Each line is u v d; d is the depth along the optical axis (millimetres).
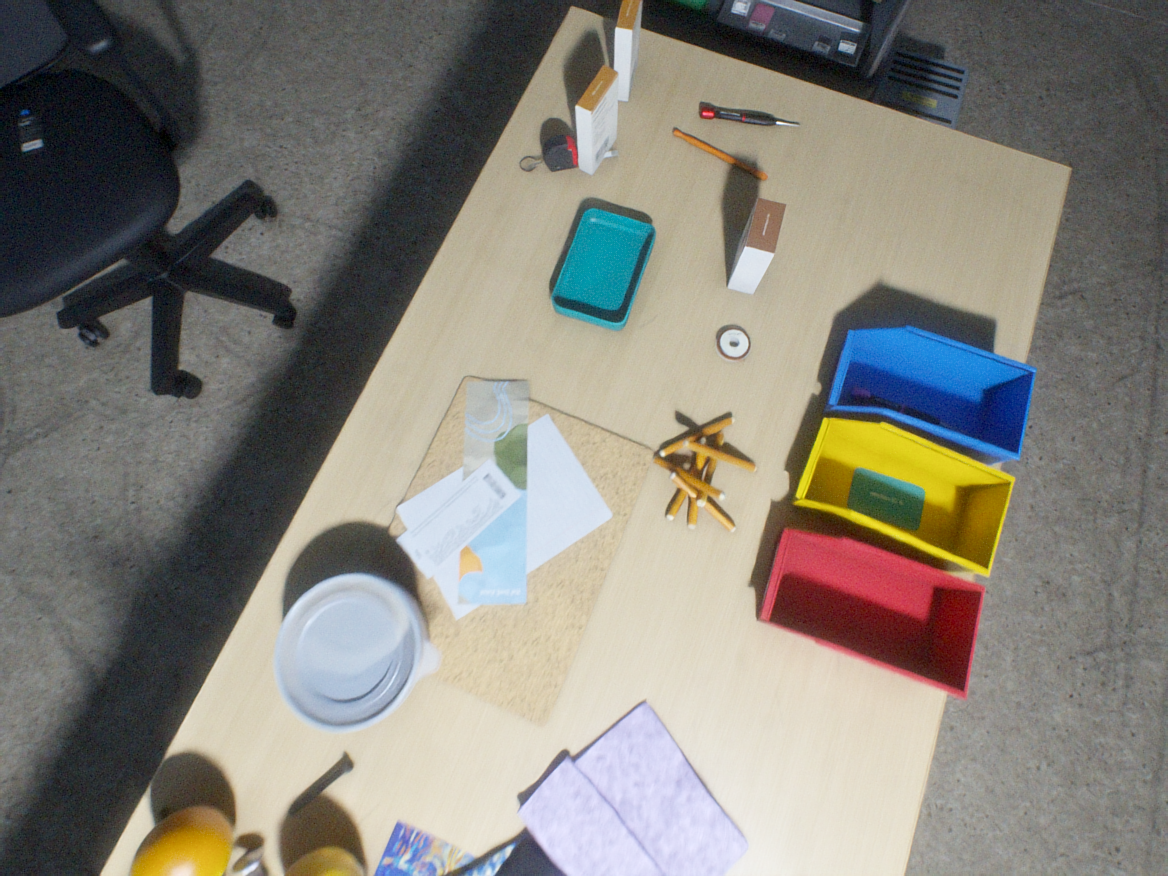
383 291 1577
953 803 1253
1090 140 1690
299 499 1432
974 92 1736
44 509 1429
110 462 1458
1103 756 1275
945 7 1821
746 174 779
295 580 646
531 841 573
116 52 1034
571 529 655
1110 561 1382
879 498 660
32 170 1070
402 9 1831
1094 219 1622
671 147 791
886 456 674
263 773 596
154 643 1347
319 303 1569
